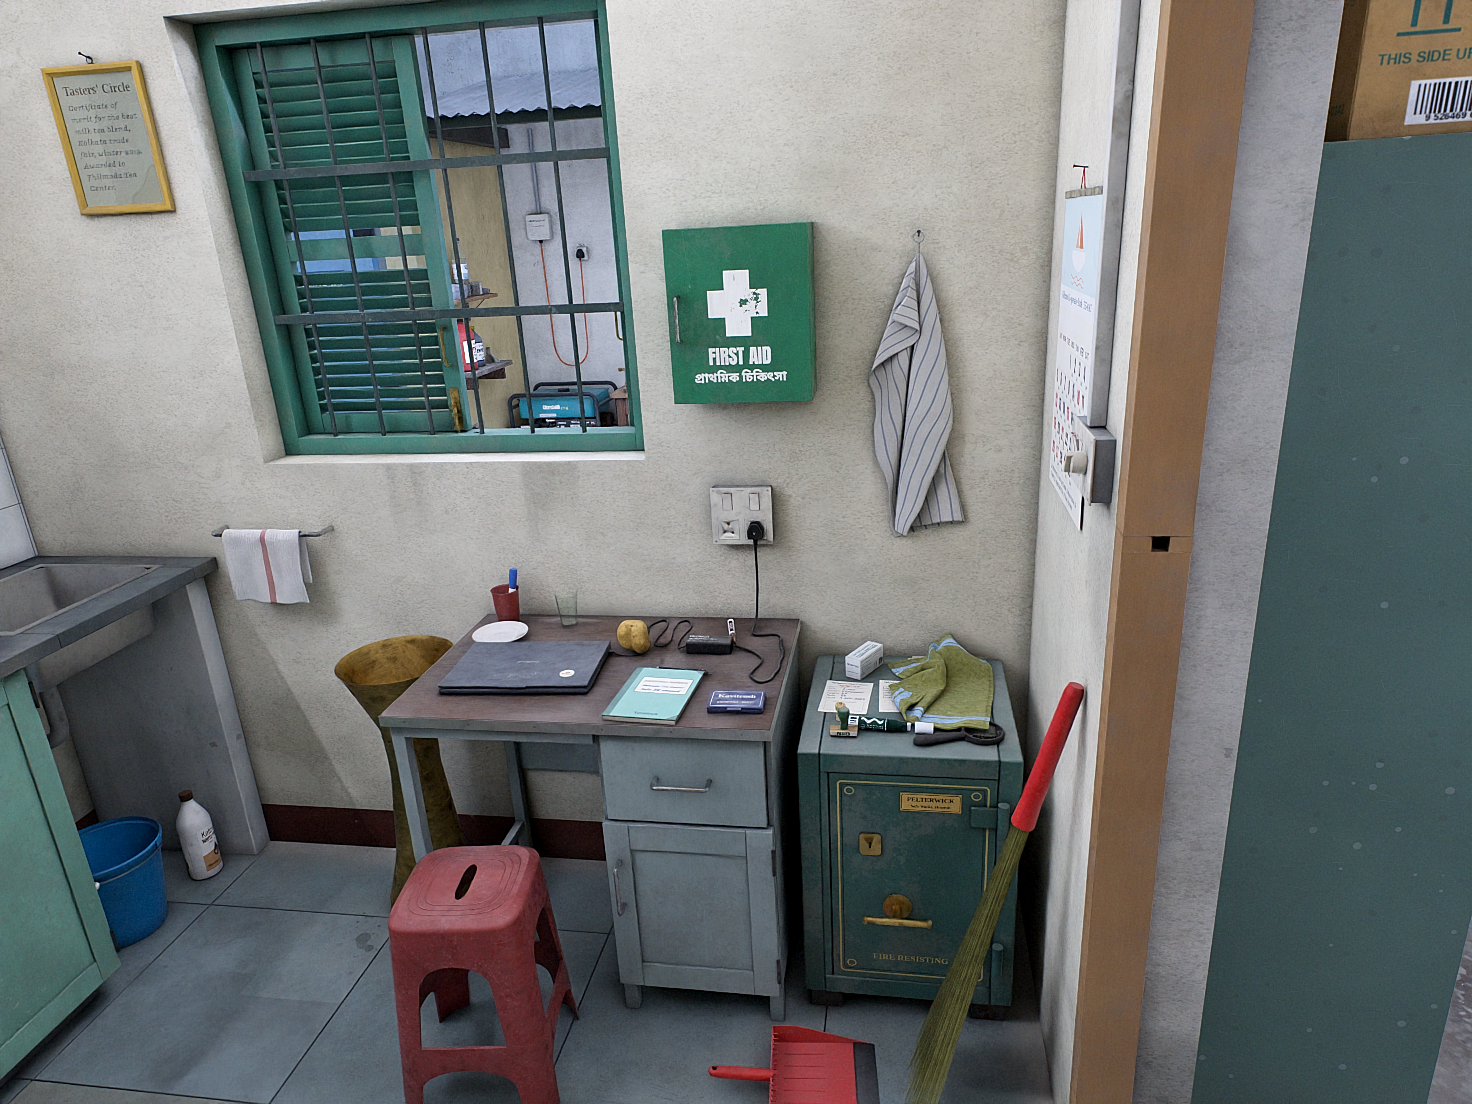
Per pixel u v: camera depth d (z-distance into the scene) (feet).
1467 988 6.910
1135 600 4.386
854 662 7.192
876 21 6.165
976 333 6.704
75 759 9.094
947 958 6.646
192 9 6.844
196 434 7.993
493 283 18.156
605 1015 7.066
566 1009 7.141
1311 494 4.575
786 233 6.304
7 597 8.015
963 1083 6.361
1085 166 5.194
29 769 6.720
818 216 6.616
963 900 6.465
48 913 6.880
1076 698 5.109
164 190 7.271
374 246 7.671
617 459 7.468
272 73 7.348
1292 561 4.694
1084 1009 5.189
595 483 7.554
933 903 6.513
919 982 6.755
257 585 8.100
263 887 8.702
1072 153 5.697
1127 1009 5.143
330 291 7.888
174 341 7.739
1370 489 4.524
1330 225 4.188
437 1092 6.511
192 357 7.761
